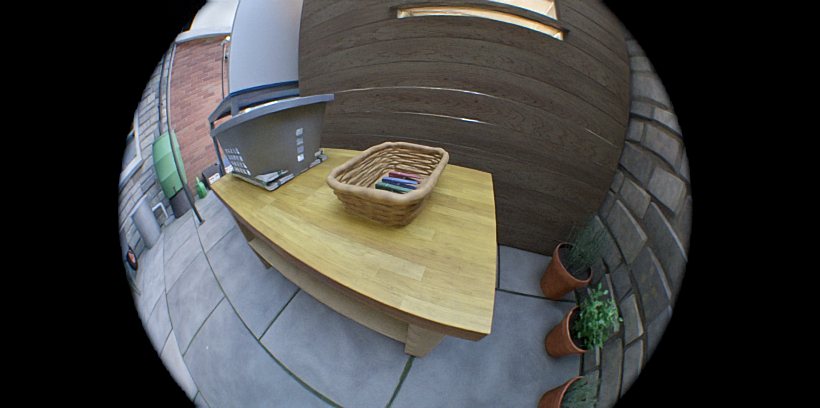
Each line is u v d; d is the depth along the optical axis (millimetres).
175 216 849
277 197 328
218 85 1085
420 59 546
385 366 431
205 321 334
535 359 378
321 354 435
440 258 219
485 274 196
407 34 489
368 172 355
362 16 463
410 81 617
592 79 271
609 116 304
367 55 593
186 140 929
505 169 676
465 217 289
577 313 374
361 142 872
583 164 488
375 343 500
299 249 218
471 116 616
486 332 137
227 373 201
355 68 646
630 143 272
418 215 291
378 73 634
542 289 632
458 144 704
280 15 431
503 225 823
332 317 565
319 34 556
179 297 313
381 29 497
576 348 249
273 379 292
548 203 659
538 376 312
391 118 745
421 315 157
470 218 287
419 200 229
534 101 472
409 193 211
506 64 437
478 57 464
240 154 295
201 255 635
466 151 706
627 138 283
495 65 458
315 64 678
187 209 999
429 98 636
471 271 201
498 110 558
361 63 624
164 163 510
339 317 570
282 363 362
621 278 280
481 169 722
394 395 345
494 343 478
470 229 265
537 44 323
